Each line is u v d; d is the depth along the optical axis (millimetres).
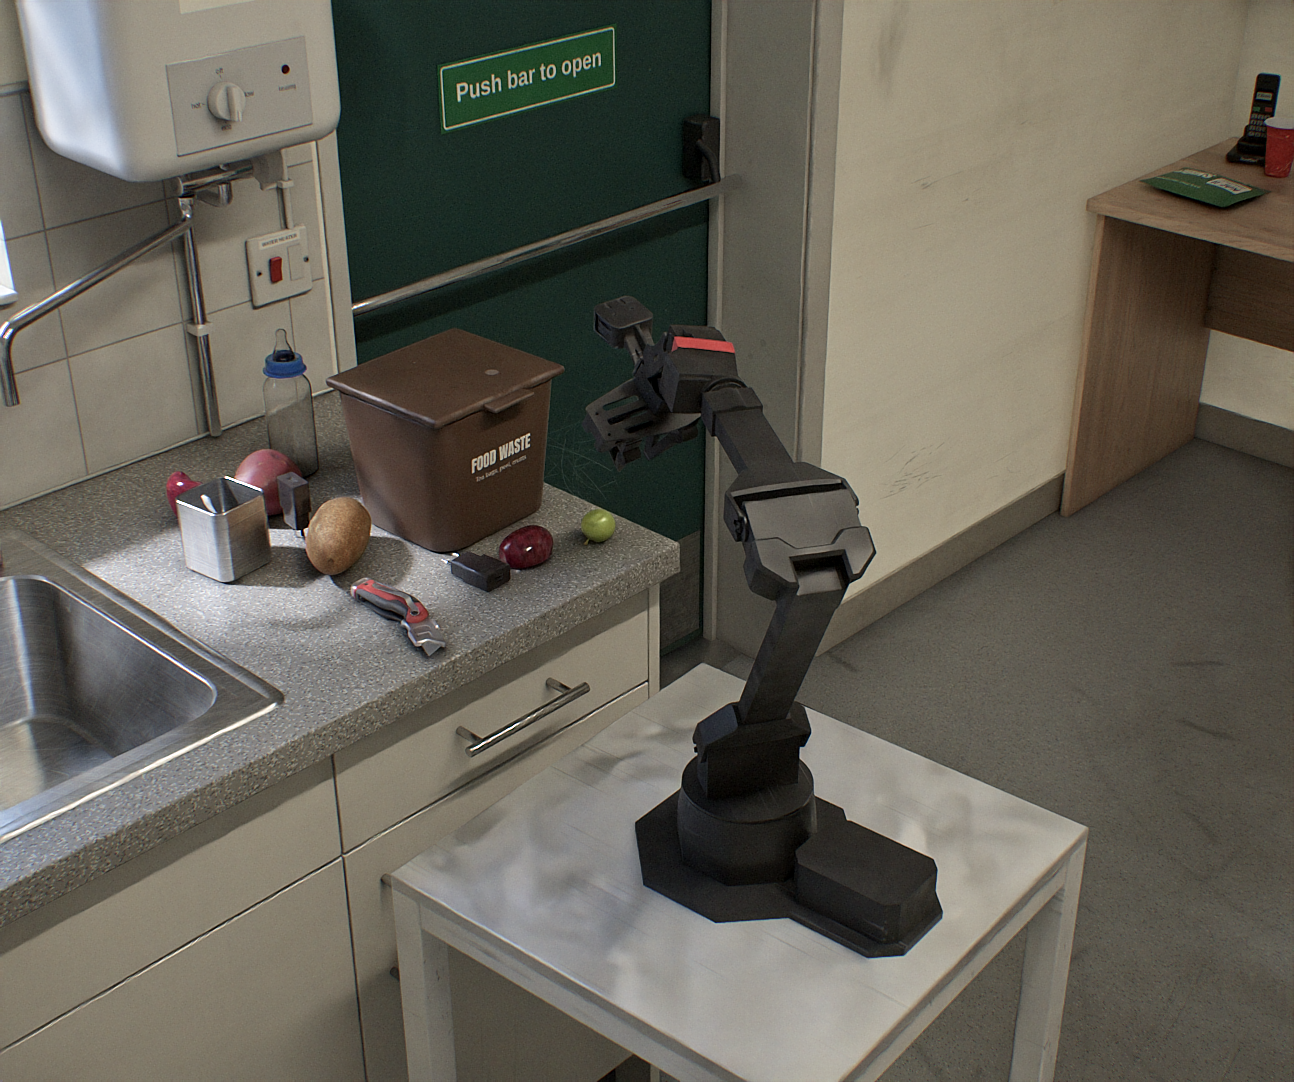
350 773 1792
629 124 2913
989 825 1770
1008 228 3490
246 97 1892
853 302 3193
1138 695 3377
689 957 1603
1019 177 3457
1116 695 3377
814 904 1641
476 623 1861
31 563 1962
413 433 1911
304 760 1697
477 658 1828
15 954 1564
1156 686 3404
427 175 2640
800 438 3193
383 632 1845
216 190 2143
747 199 3070
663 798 1806
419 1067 1807
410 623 1835
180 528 1931
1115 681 3419
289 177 2213
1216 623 3604
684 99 2989
